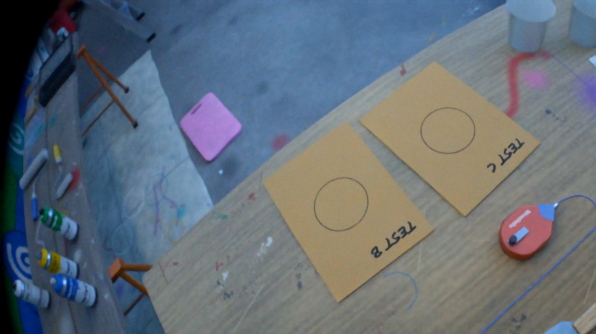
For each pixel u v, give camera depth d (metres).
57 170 1.033
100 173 1.771
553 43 0.867
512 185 0.750
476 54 0.851
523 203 0.739
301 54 1.987
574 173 0.759
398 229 0.717
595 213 0.734
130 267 1.049
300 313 0.671
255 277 0.689
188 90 1.938
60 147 1.069
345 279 0.687
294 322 0.665
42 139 1.093
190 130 1.811
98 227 1.659
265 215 0.728
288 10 2.118
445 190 0.741
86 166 1.792
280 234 0.716
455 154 0.765
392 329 0.665
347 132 0.781
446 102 0.803
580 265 0.702
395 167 0.760
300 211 0.727
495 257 0.706
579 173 0.759
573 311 0.676
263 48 2.016
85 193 1.005
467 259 0.705
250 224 0.722
